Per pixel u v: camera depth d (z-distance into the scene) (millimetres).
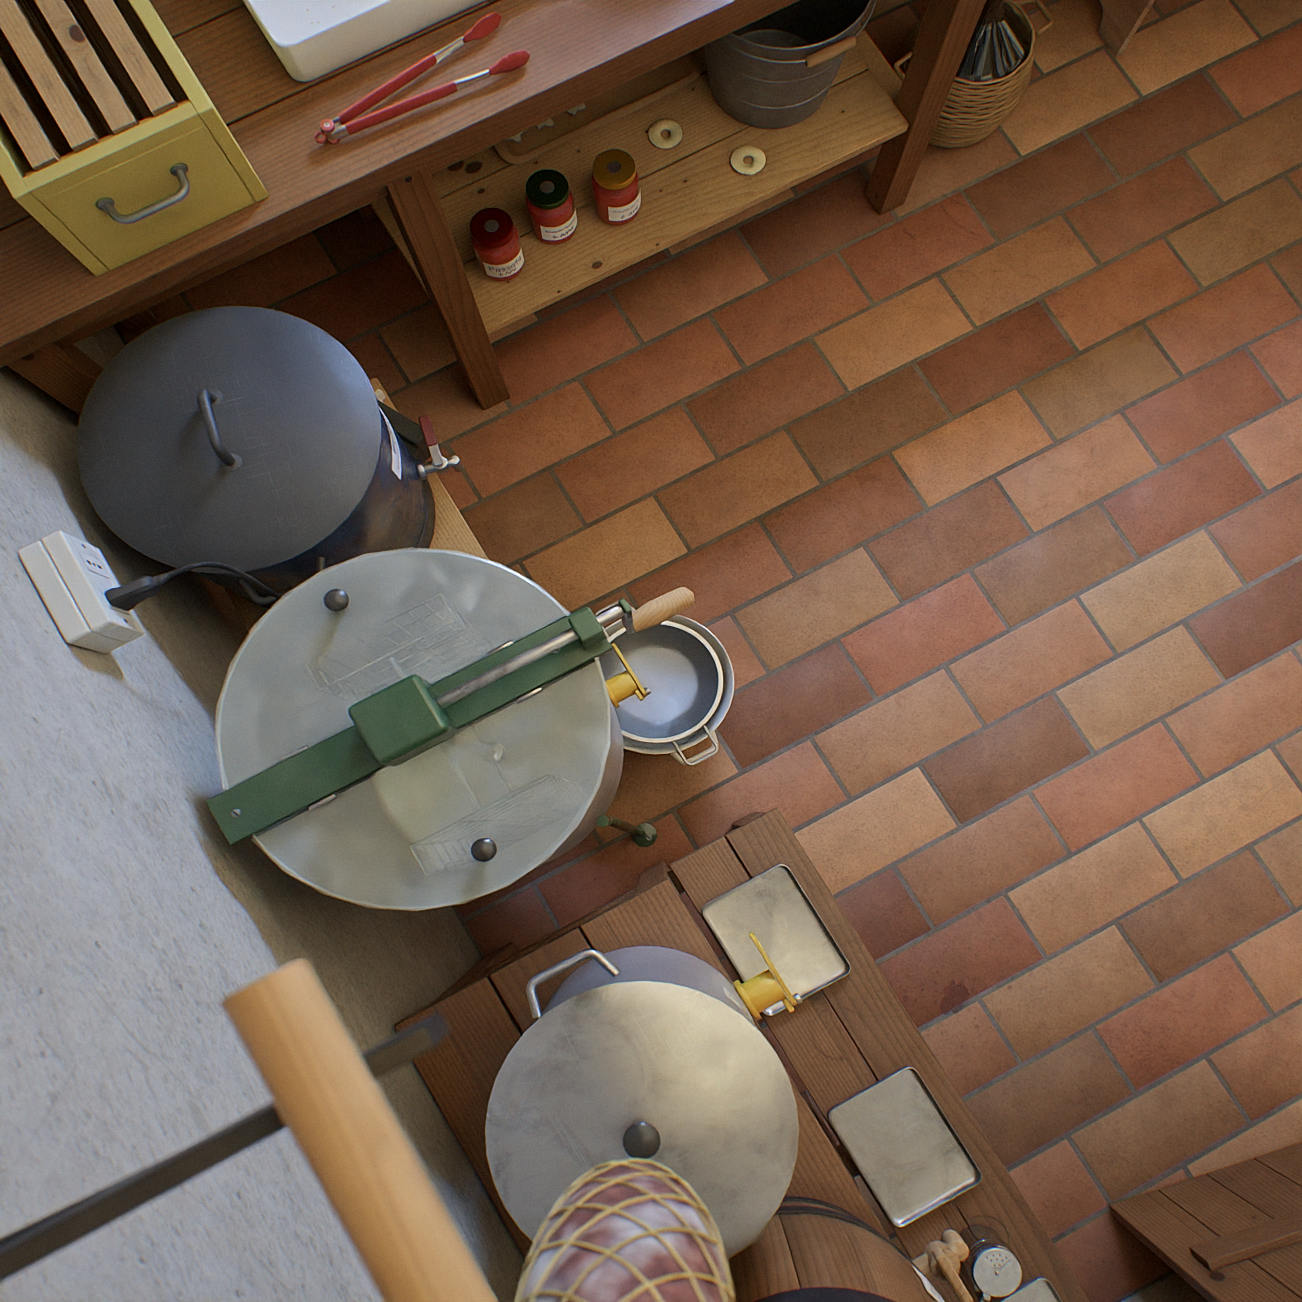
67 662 1107
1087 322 2272
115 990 845
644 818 2110
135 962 896
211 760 1330
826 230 2301
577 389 2244
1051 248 2298
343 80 1380
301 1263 870
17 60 1332
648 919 1397
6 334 1325
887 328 2268
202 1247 762
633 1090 1019
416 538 1662
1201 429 2238
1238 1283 1628
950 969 2069
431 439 1651
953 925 2081
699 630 1967
